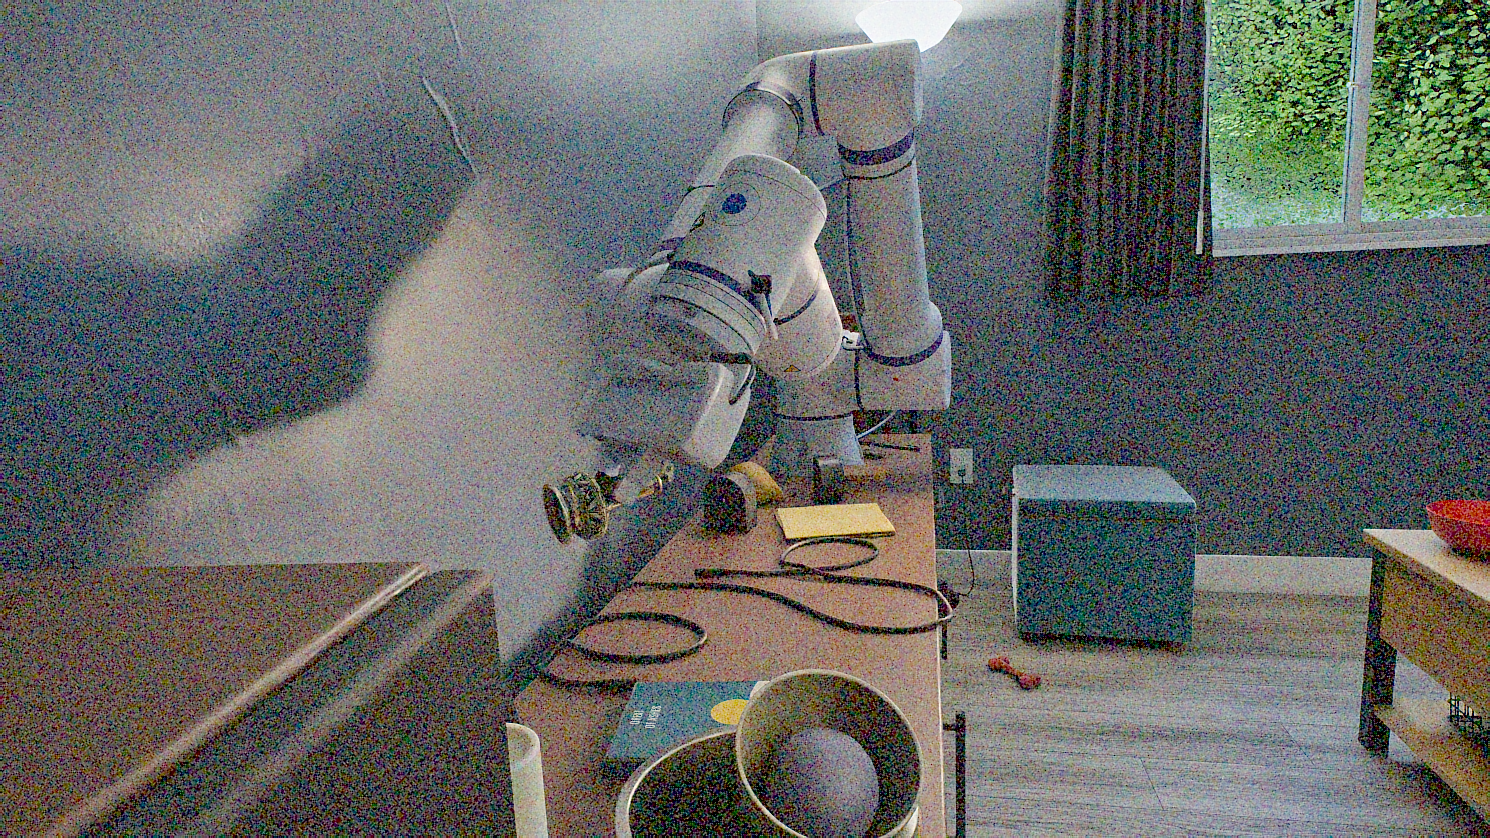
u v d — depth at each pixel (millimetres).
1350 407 2481
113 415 537
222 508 620
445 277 911
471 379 961
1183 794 1621
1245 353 2513
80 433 516
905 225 1363
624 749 678
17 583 248
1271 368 2506
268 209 666
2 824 130
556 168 1189
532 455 1108
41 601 232
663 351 844
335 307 740
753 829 472
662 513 1652
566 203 1221
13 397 478
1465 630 1424
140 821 133
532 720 760
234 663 186
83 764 146
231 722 166
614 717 759
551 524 665
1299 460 2532
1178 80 2303
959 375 2688
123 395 544
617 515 1411
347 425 754
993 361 2660
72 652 195
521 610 1074
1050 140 2456
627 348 851
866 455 1834
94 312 525
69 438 509
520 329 1079
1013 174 2558
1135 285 2460
